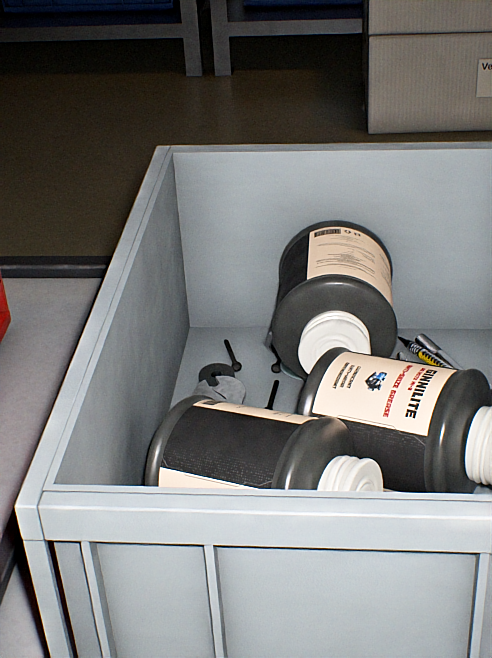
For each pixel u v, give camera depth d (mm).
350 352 692
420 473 631
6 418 810
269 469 590
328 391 663
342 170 789
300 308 738
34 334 906
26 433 793
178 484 620
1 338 884
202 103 2247
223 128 2127
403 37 1953
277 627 522
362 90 2259
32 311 938
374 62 1982
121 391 628
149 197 733
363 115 2144
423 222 806
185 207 819
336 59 2430
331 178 793
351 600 506
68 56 2550
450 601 500
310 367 735
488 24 1929
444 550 467
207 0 2796
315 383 669
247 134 2095
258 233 825
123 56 2528
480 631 495
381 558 489
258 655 535
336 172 790
